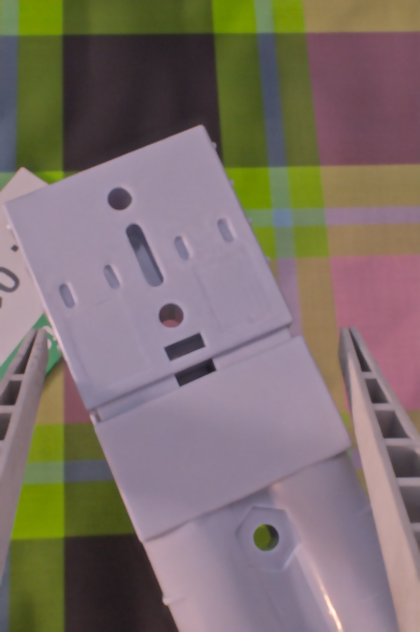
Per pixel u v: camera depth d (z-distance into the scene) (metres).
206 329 0.199
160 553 0.192
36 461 0.277
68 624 0.262
